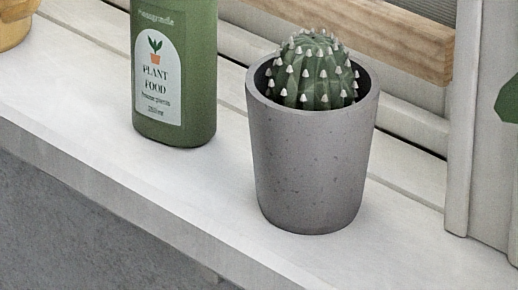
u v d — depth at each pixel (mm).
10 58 1040
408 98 967
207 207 882
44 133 958
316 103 838
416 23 879
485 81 825
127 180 912
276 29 1033
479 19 813
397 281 822
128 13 1134
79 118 970
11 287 1226
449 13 878
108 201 927
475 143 841
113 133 954
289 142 832
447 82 875
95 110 979
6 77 1016
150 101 936
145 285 1103
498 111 586
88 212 1128
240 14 1054
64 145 947
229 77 1024
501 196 837
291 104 842
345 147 836
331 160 836
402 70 891
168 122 933
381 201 892
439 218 878
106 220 1116
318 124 824
